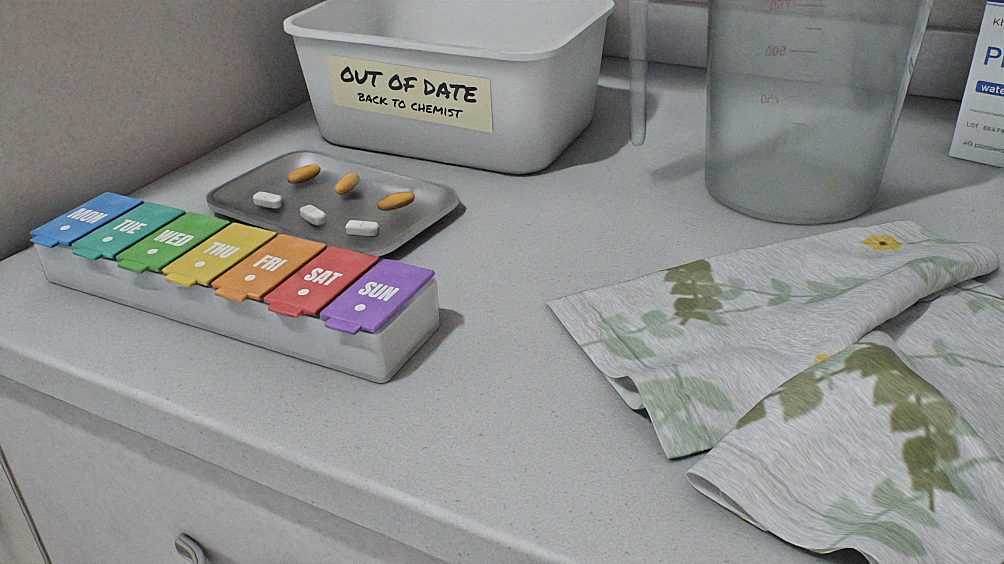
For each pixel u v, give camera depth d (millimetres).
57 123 525
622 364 401
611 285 460
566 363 409
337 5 645
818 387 344
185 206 560
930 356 398
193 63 607
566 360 410
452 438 368
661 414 359
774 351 398
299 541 418
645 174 576
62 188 538
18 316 459
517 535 323
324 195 564
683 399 365
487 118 559
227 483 424
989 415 362
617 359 405
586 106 620
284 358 420
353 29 666
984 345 404
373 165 576
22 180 514
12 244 517
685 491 338
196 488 442
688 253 489
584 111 619
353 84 591
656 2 737
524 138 560
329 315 392
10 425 514
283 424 379
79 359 425
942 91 664
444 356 416
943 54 652
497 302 454
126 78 561
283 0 670
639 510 331
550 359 412
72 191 545
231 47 634
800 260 469
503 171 580
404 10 692
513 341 425
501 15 659
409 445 366
